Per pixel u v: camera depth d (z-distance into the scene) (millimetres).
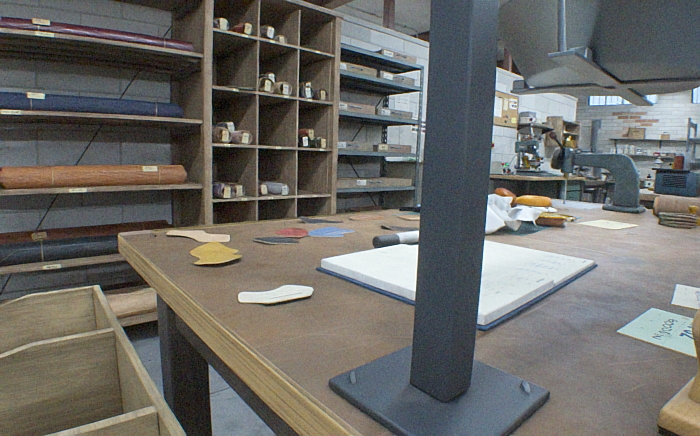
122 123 2082
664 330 329
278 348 297
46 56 1884
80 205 2214
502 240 738
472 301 227
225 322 339
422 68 3313
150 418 359
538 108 5726
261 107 2734
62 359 487
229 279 457
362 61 3164
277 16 2505
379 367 263
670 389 237
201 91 2041
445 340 220
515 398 228
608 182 7349
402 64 3294
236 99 2421
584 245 709
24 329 624
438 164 217
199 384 703
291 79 2426
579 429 205
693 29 285
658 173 2376
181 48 1983
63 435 312
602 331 335
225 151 2589
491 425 203
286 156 2523
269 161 2694
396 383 244
